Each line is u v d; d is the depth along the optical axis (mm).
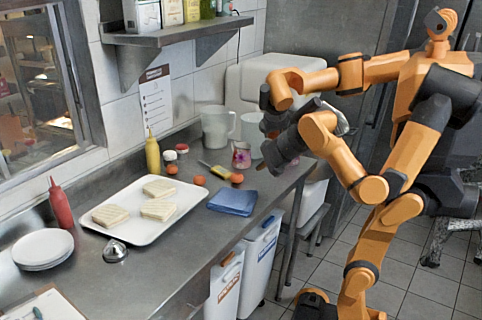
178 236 1186
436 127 812
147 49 1126
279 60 1645
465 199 1089
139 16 1029
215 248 1134
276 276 2397
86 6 1048
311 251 2493
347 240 2663
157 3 1058
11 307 957
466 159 979
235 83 1732
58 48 1076
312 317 1872
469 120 799
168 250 1134
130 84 1254
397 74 1099
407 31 1899
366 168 2530
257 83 1662
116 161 1410
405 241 2641
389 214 1194
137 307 961
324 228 2456
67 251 1085
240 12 1658
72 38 1113
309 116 940
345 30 1670
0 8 887
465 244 2604
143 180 1450
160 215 1224
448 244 2607
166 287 1013
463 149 961
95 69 1176
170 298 988
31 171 1191
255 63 1624
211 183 1442
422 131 823
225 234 1187
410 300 2206
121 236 1190
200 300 1188
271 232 1668
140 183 1439
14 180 1154
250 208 1266
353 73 1115
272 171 1133
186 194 1375
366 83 1147
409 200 1133
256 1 1720
